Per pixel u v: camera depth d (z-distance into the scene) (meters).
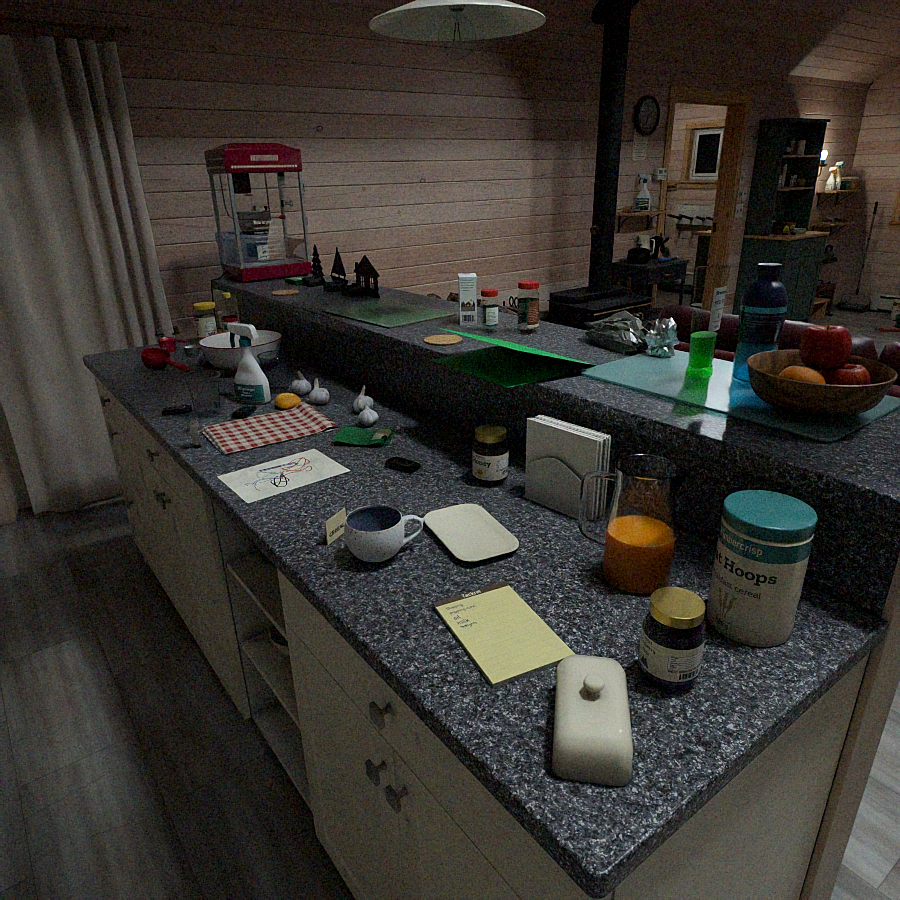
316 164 3.555
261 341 2.322
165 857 1.594
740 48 5.081
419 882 1.049
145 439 1.982
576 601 0.994
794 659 0.866
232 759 1.858
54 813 1.712
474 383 1.575
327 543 1.159
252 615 1.752
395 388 1.879
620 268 5.145
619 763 0.683
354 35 3.469
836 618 0.942
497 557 1.112
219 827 1.664
